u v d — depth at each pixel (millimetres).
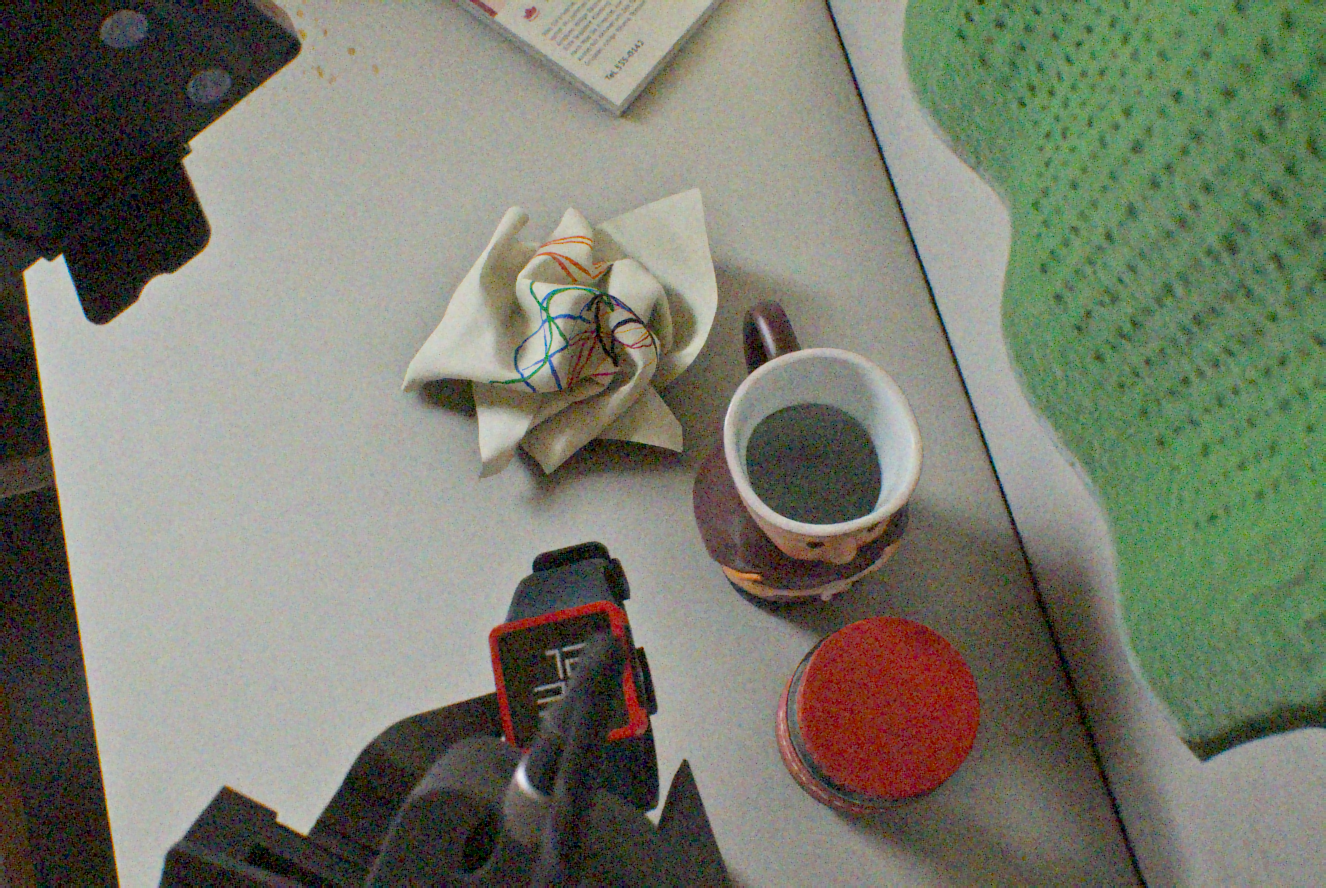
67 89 363
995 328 614
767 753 620
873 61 687
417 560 644
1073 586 601
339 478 655
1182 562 279
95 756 1497
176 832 608
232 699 625
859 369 535
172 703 624
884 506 511
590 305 623
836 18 730
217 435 661
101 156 392
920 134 646
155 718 622
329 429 662
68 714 1509
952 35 319
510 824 244
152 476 655
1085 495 562
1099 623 582
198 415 663
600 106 713
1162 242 249
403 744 361
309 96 713
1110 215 263
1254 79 204
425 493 653
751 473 649
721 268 687
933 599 640
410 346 674
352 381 669
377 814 348
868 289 684
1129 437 297
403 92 714
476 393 654
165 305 679
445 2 730
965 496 654
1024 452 618
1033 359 316
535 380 612
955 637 635
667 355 644
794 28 726
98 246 412
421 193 698
